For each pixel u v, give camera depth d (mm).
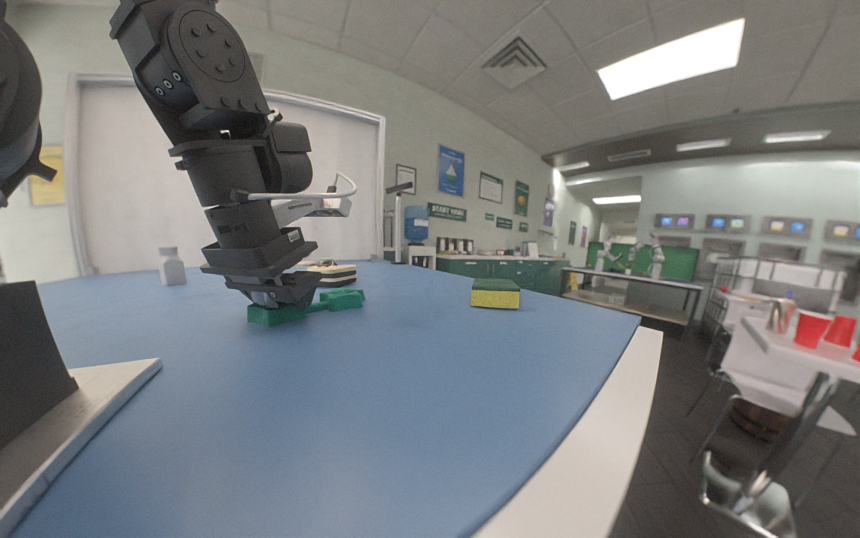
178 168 97
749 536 282
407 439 79
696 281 2493
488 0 948
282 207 182
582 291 3813
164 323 154
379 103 1737
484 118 2492
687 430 804
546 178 3703
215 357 117
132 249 550
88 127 325
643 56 1089
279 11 888
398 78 1761
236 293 297
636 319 242
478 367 136
